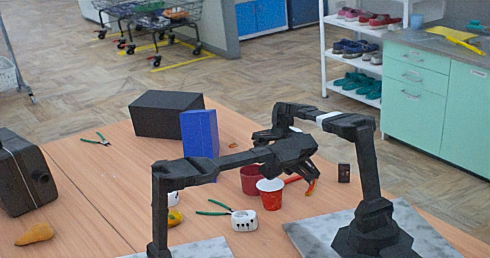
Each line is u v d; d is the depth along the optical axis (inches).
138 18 199.36
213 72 186.35
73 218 68.74
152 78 185.27
